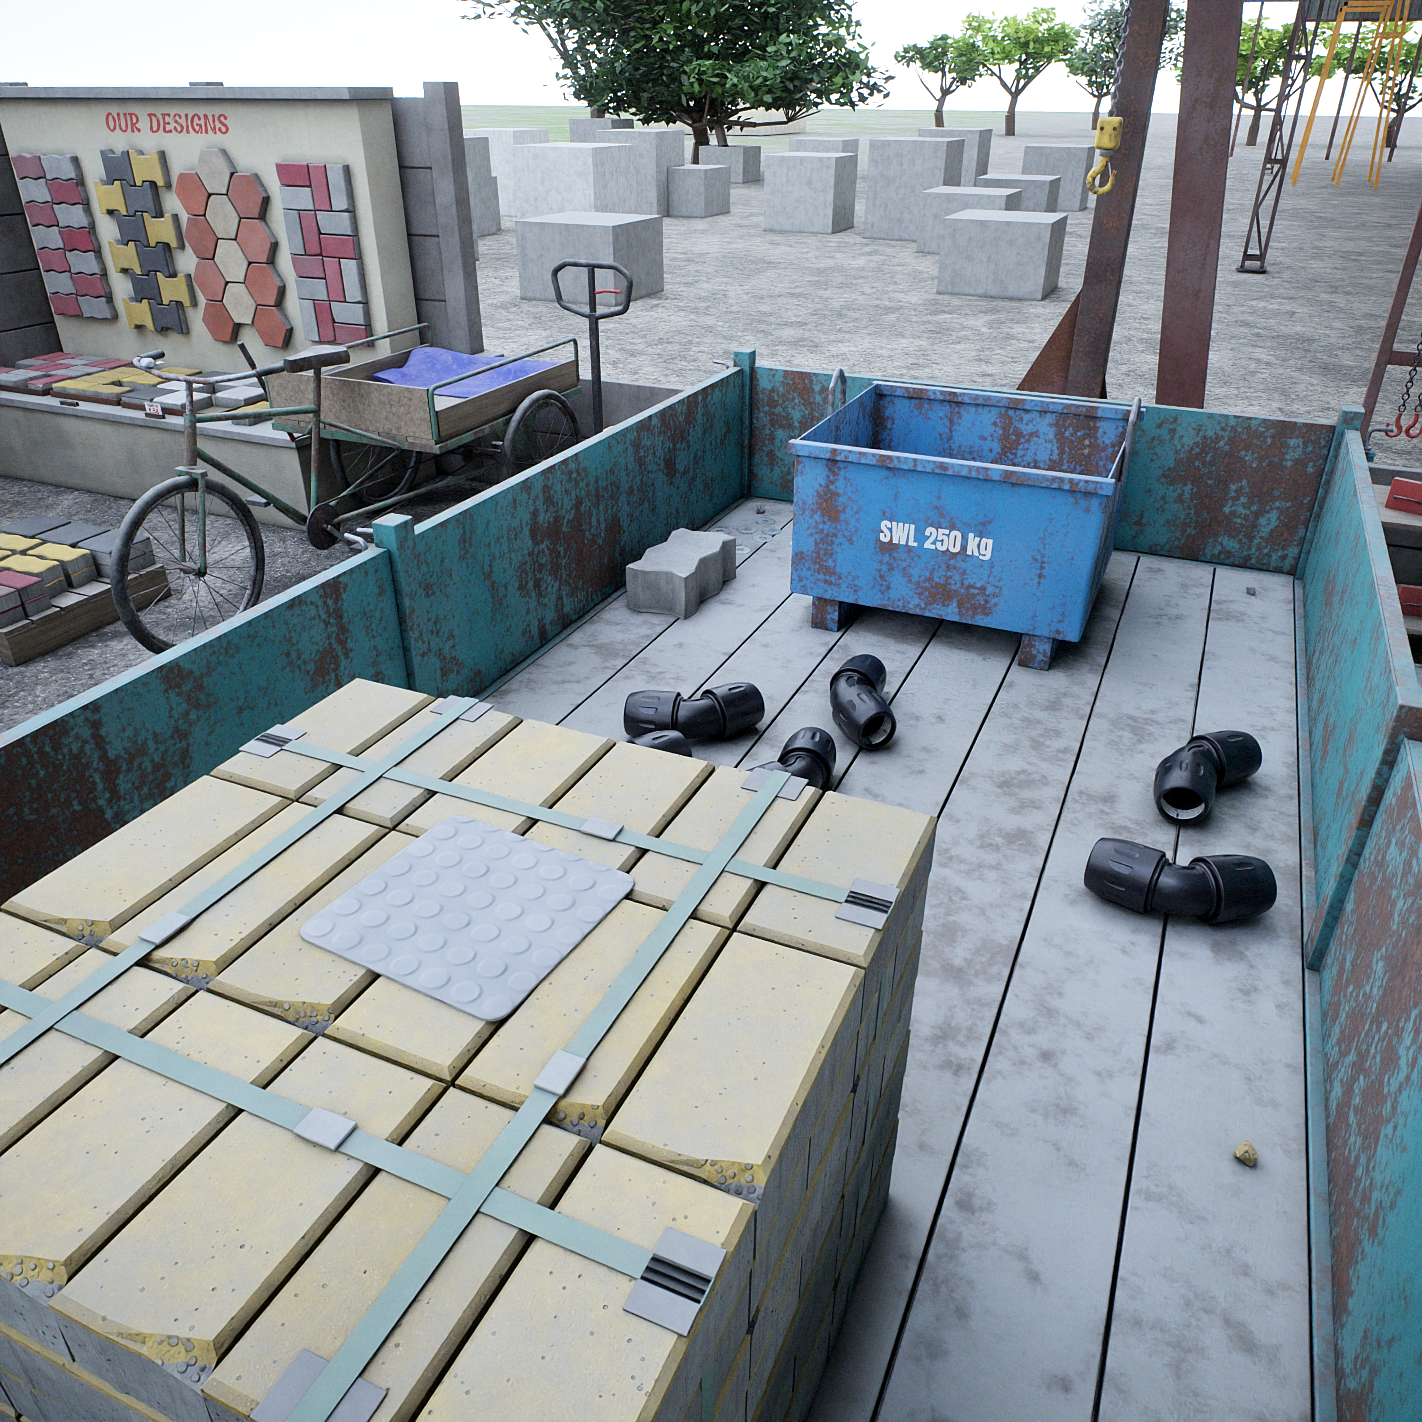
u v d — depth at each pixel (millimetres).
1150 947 1492
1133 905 1525
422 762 982
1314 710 1980
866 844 879
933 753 1926
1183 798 1782
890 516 2174
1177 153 3589
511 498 2066
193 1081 664
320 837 883
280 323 5641
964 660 2241
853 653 2266
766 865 857
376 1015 714
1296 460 2525
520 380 4864
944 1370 997
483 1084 667
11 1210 588
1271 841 1704
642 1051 691
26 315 6537
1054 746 1949
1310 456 2510
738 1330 636
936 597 2213
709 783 955
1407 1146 934
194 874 841
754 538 2838
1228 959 1472
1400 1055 1012
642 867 851
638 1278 555
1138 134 3601
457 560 1951
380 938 776
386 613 1803
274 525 5346
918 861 874
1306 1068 1312
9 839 1269
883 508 2173
